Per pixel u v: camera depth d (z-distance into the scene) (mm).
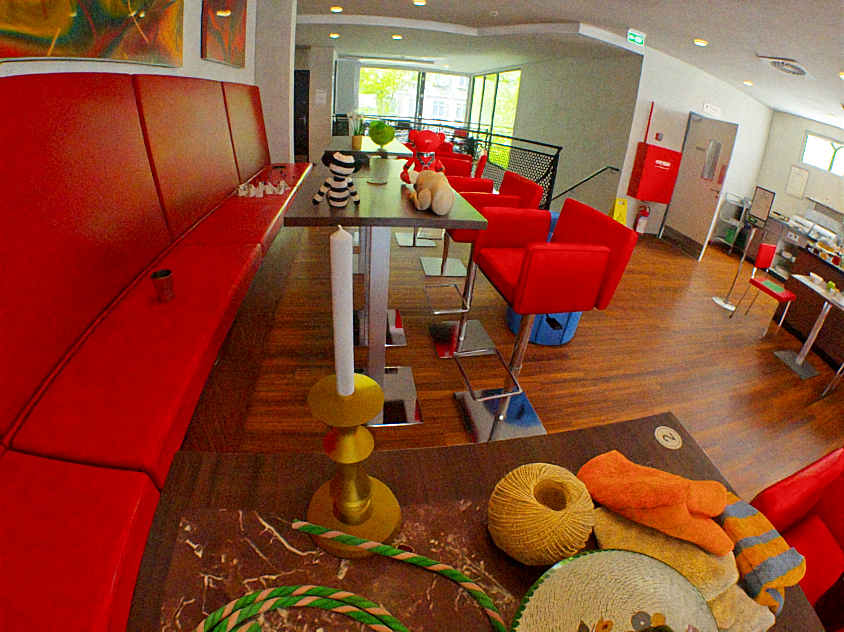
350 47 6739
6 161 618
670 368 2309
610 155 4898
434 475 368
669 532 242
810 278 2249
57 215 866
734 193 5149
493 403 1929
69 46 812
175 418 806
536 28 4085
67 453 619
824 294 2005
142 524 573
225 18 2298
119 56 1151
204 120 2109
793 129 4095
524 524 256
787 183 4438
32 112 692
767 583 185
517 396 1987
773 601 182
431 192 1182
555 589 194
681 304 3251
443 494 348
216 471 337
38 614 296
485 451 400
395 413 1819
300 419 1732
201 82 2037
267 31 3332
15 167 659
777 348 2641
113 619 380
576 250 1167
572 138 5828
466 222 1186
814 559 358
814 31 1357
